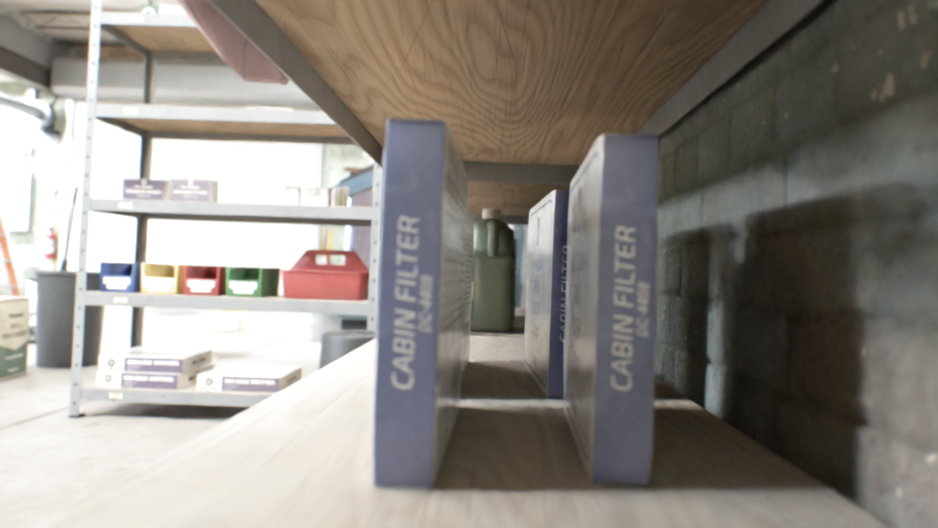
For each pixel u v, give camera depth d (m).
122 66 9.302
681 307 0.822
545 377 0.710
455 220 0.484
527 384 0.780
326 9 0.591
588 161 0.485
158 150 9.665
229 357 4.399
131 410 2.726
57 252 9.677
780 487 0.415
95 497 0.356
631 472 0.408
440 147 0.394
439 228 0.393
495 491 0.391
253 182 9.647
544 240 0.759
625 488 0.405
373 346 1.112
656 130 0.912
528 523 0.342
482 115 0.971
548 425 0.569
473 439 0.513
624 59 0.700
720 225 0.691
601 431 0.409
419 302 0.391
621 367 0.410
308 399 0.645
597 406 0.409
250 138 3.046
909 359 0.371
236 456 0.443
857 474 0.417
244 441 0.482
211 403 2.566
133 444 2.221
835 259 0.453
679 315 0.829
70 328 3.730
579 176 0.551
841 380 0.442
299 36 0.663
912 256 0.369
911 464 0.365
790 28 0.504
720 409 0.670
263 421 0.546
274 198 9.639
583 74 0.757
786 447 0.517
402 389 0.389
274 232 9.622
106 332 5.635
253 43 0.580
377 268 2.581
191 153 9.664
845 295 0.438
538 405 0.656
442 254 0.399
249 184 9.647
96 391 2.568
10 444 2.166
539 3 0.563
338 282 2.648
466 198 0.612
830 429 0.451
